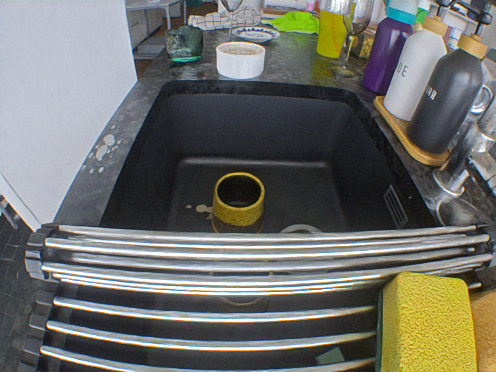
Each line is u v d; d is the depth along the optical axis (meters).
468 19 1.678
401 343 0.126
